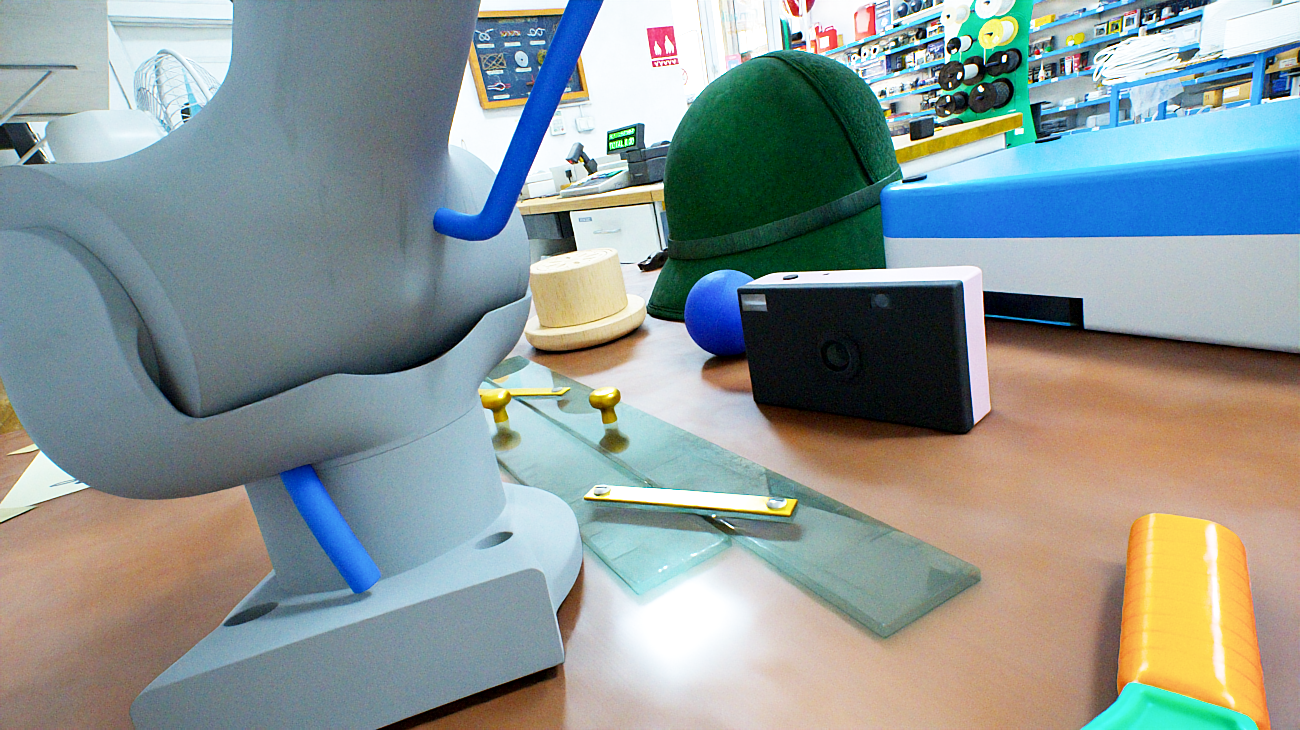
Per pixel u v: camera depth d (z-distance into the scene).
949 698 0.160
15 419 0.744
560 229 3.020
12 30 1.070
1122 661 0.149
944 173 0.447
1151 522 0.183
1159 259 0.321
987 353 0.353
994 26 7.109
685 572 0.219
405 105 0.160
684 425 0.334
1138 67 5.831
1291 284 0.288
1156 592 0.161
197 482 0.163
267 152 0.159
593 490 0.270
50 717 0.225
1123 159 0.339
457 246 0.200
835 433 0.295
